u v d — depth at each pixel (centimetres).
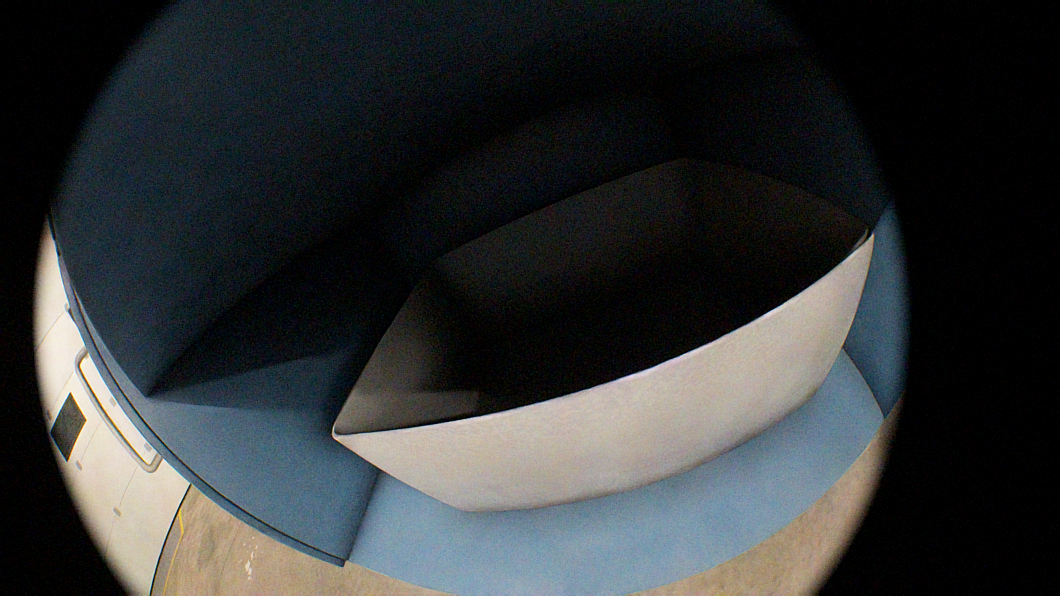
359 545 27.0
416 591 26.7
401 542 25.8
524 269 45.0
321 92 5.3
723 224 25.4
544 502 21.4
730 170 18.8
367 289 53.3
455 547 23.1
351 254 51.6
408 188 53.2
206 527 56.1
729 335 7.8
